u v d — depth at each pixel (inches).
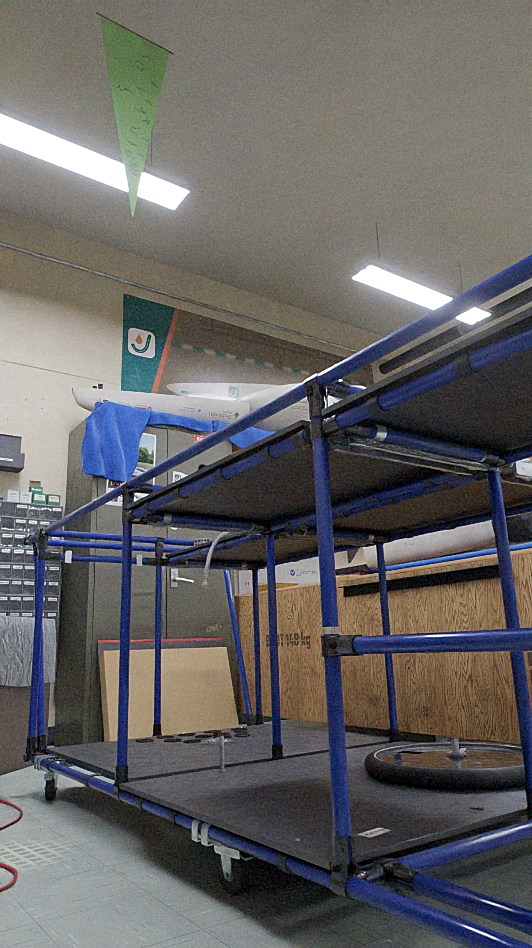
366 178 159.62
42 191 160.32
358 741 90.87
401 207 170.65
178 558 108.56
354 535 91.66
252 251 187.36
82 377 168.60
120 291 181.00
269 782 64.99
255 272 197.85
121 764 67.86
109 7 115.27
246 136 145.29
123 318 179.00
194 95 134.12
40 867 60.56
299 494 69.85
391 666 92.28
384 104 137.95
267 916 47.73
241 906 49.75
